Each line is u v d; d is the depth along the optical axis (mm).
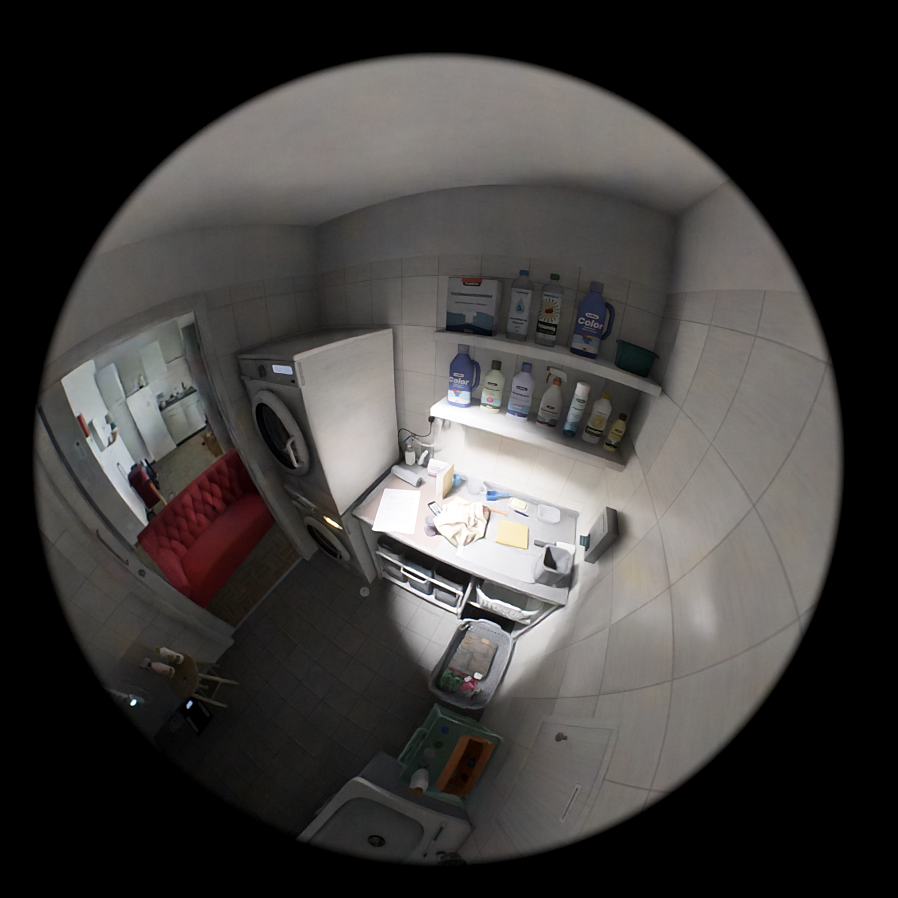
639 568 463
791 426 94
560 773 202
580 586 805
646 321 611
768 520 124
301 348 769
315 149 257
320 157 303
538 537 1131
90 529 305
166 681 492
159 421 2578
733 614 130
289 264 929
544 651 803
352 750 732
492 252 741
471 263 803
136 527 1417
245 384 979
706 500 290
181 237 357
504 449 1249
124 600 411
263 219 612
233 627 1198
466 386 989
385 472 1507
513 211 599
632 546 545
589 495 1141
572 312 747
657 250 431
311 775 511
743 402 208
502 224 651
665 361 553
